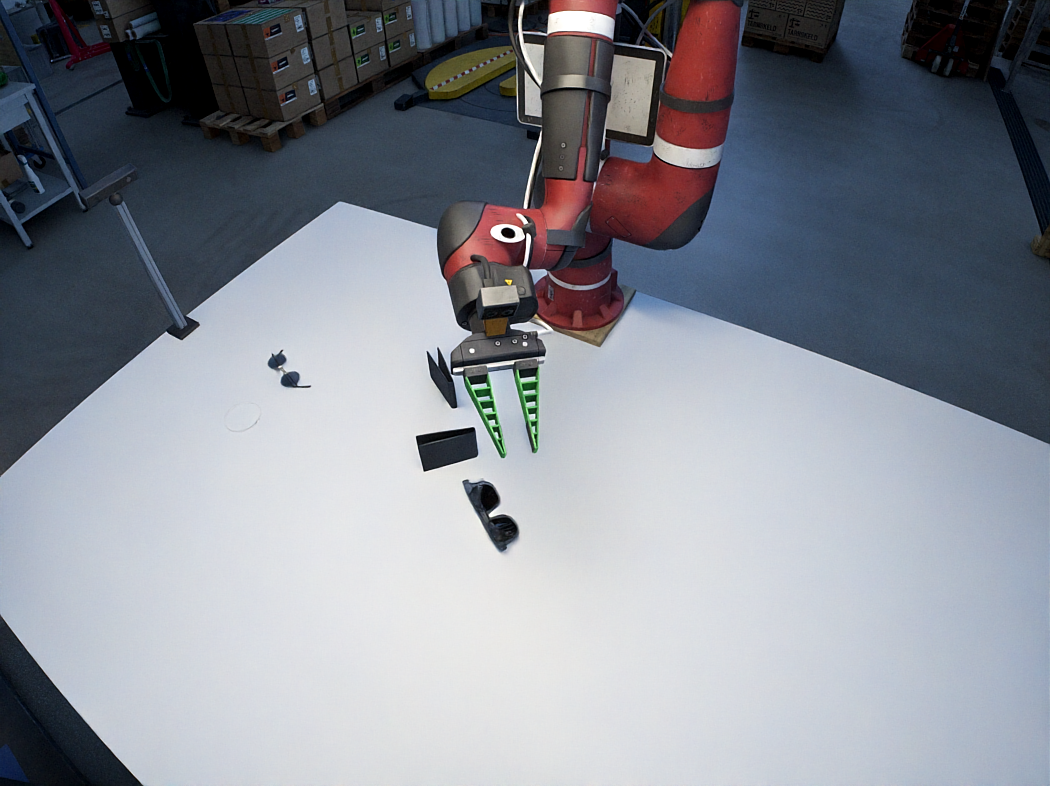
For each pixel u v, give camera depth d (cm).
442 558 89.3
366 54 402.6
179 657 78.3
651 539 90.3
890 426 103.3
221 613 83.2
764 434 103.3
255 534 92.5
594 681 76.1
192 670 77.1
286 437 106.1
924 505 91.4
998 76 501.0
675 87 74.5
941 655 74.1
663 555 88.4
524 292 69.5
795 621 80.0
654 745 69.9
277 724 72.4
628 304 128.3
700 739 70.0
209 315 131.3
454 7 464.1
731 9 64.3
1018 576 80.9
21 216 296.6
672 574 86.2
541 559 88.7
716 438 103.1
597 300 119.9
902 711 69.6
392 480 99.3
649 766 68.2
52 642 78.7
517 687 75.9
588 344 120.3
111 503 96.6
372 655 79.2
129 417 110.5
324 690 75.8
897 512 90.9
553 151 73.4
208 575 87.5
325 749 70.4
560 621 82.0
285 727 72.2
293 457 103.0
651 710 73.0
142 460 103.1
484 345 66.8
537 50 88.7
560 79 68.7
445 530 92.6
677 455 101.0
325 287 136.4
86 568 87.8
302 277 139.5
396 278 137.6
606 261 114.4
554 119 71.6
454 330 124.4
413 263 141.4
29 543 90.6
